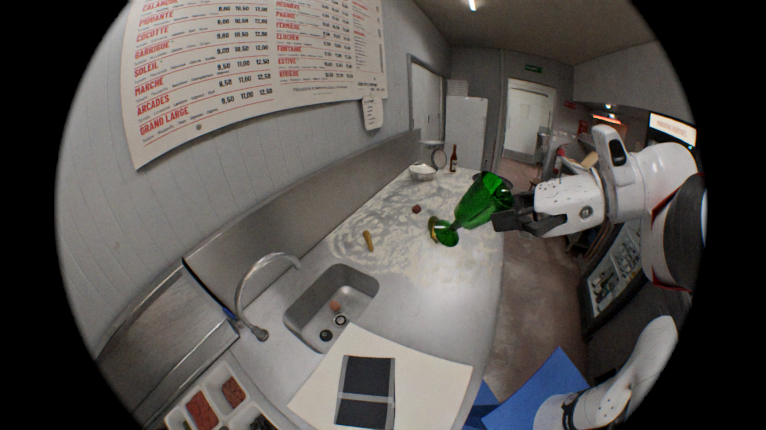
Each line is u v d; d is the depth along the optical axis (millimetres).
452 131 2464
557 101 1765
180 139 267
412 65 1245
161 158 235
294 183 664
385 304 542
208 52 229
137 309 131
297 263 448
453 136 2495
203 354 281
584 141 1466
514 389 618
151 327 160
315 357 388
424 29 1301
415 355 370
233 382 293
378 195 1151
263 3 262
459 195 1096
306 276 647
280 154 589
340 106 773
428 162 1486
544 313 1045
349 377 320
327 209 817
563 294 1118
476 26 1308
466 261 661
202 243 373
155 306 196
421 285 594
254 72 384
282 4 315
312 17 439
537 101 3303
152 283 211
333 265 702
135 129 135
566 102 1663
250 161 494
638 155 60
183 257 328
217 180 408
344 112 808
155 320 182
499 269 601
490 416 192
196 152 328
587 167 1526
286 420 208
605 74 580
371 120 984
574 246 1571
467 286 565
